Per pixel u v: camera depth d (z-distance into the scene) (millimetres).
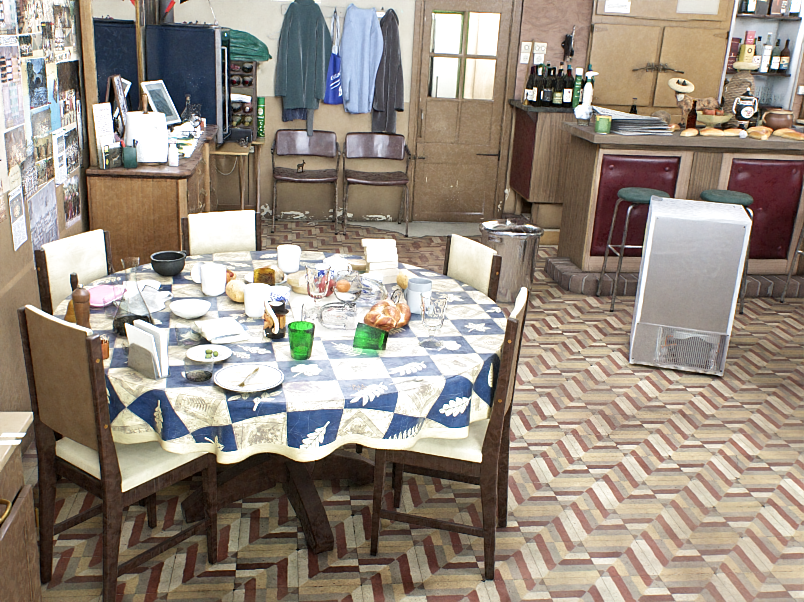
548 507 3210
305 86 7035
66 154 3979
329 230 7184
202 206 5553
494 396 2681
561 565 2869
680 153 5756
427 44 7170
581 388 4292
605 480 3427
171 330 2676
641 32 7278
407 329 2798
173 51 6047
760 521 3202
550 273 6191
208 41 6034
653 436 3824
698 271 4378
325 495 3206
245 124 6775
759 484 3467
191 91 6137
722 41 7392
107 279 3137
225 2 6869
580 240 6019
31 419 1987
